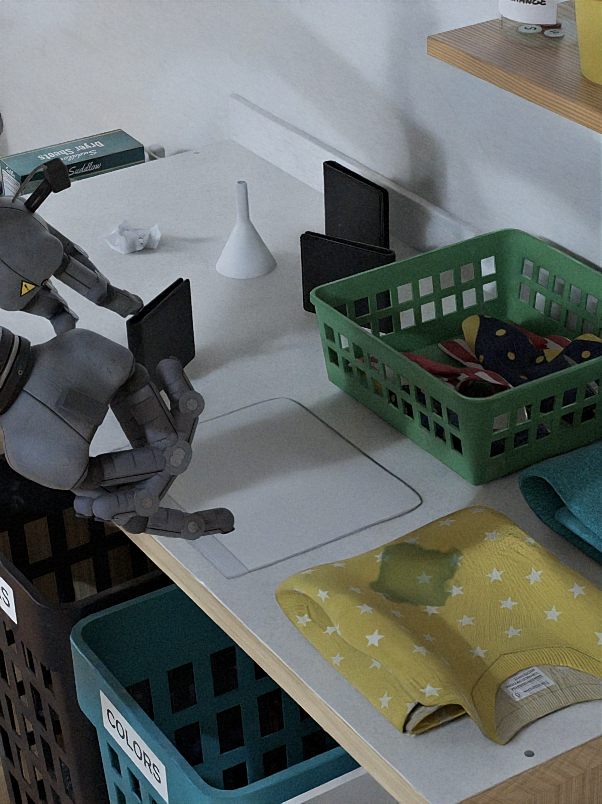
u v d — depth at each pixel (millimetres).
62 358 1312
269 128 2360
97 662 2038
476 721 1394
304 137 2295
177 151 2634
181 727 2228
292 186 2319
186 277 2111
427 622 1506
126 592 2157
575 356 1831
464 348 1903
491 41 1702
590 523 1594
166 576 2180
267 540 1651
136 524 1370
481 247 1941
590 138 1840
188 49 2514
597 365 1705
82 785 2284
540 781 1396
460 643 1486
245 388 1888
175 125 2615
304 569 1613
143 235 2170
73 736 2243
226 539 1653
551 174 1911
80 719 2225
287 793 1875
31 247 1673
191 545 1649
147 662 2166
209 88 2495
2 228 1669
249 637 1547
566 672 1460
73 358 1314
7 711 2455
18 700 2389
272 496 1702
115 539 2554
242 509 1689
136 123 2722
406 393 1751
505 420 1775
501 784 1374
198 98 2531
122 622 2127
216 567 1618
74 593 2596
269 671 1533
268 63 2340
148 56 2624
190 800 1881
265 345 1965
